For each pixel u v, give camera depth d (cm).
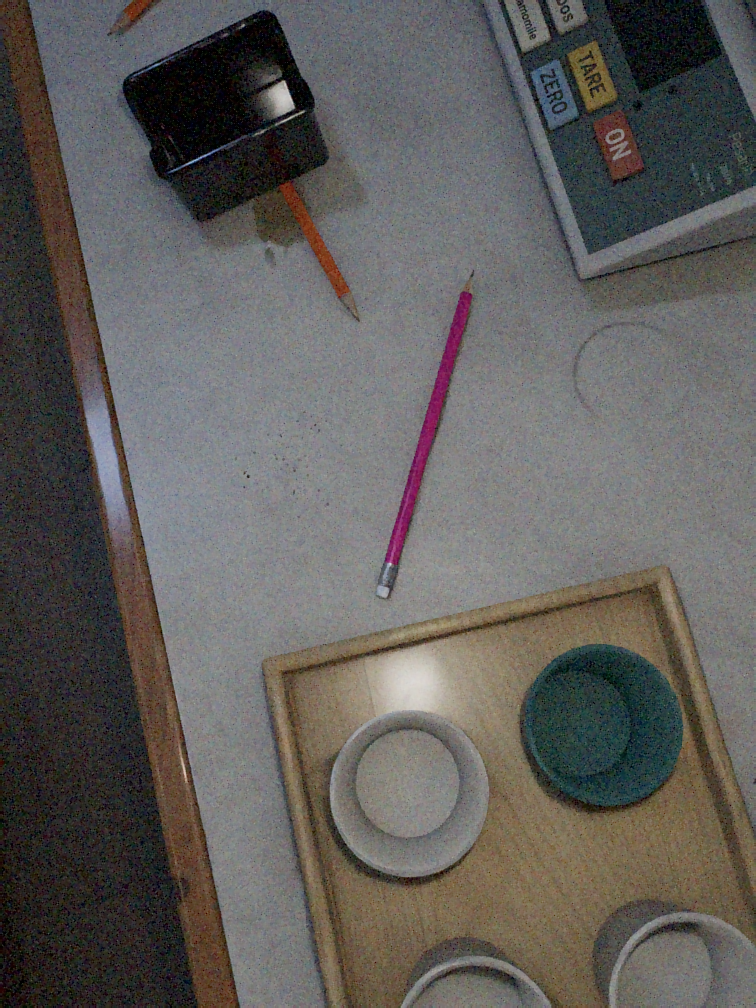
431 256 49.0
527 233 49.2
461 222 49.4
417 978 35.2
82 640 133.9
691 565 44.8
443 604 44.4
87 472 140.1
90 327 48.2
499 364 47.4
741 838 39.2
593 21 46.9
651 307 48.1
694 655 41.0
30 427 141.9
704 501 45.5
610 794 36.6
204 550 45.2
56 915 124.9
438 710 42.5
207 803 42.3
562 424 46.6
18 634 134.2
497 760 41.9
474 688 42.7
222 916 41.2
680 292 48.3
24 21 52.8
